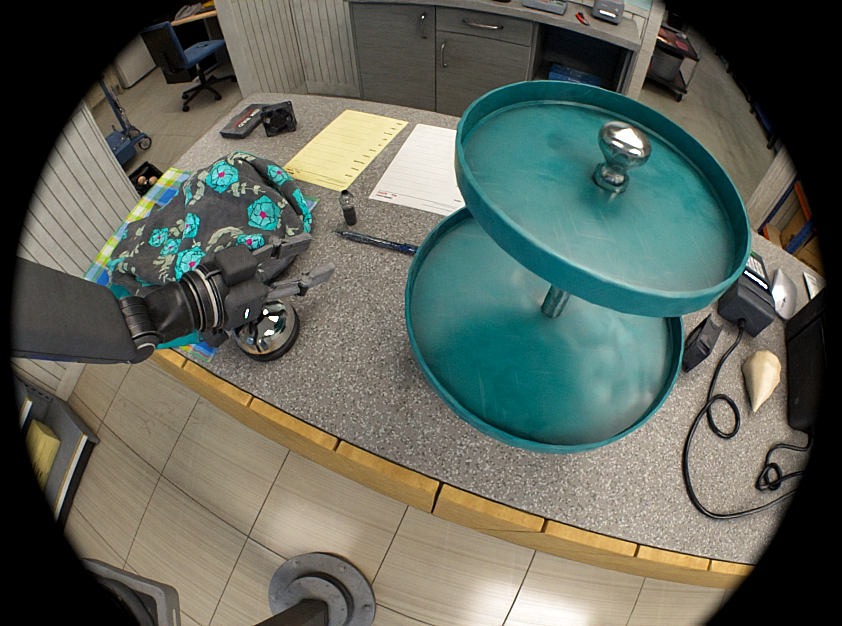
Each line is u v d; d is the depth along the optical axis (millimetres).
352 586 1080
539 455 404
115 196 1404
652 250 187
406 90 1777
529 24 1234
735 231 190
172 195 619
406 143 642
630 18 1249
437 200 573
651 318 341
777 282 478
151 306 313
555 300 321
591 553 468
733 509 349
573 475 391
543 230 193
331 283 511
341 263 525
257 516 1229
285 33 1928
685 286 177
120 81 3005
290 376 453
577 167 217
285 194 549
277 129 668
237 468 1307
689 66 3015
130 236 562
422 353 332
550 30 1497
